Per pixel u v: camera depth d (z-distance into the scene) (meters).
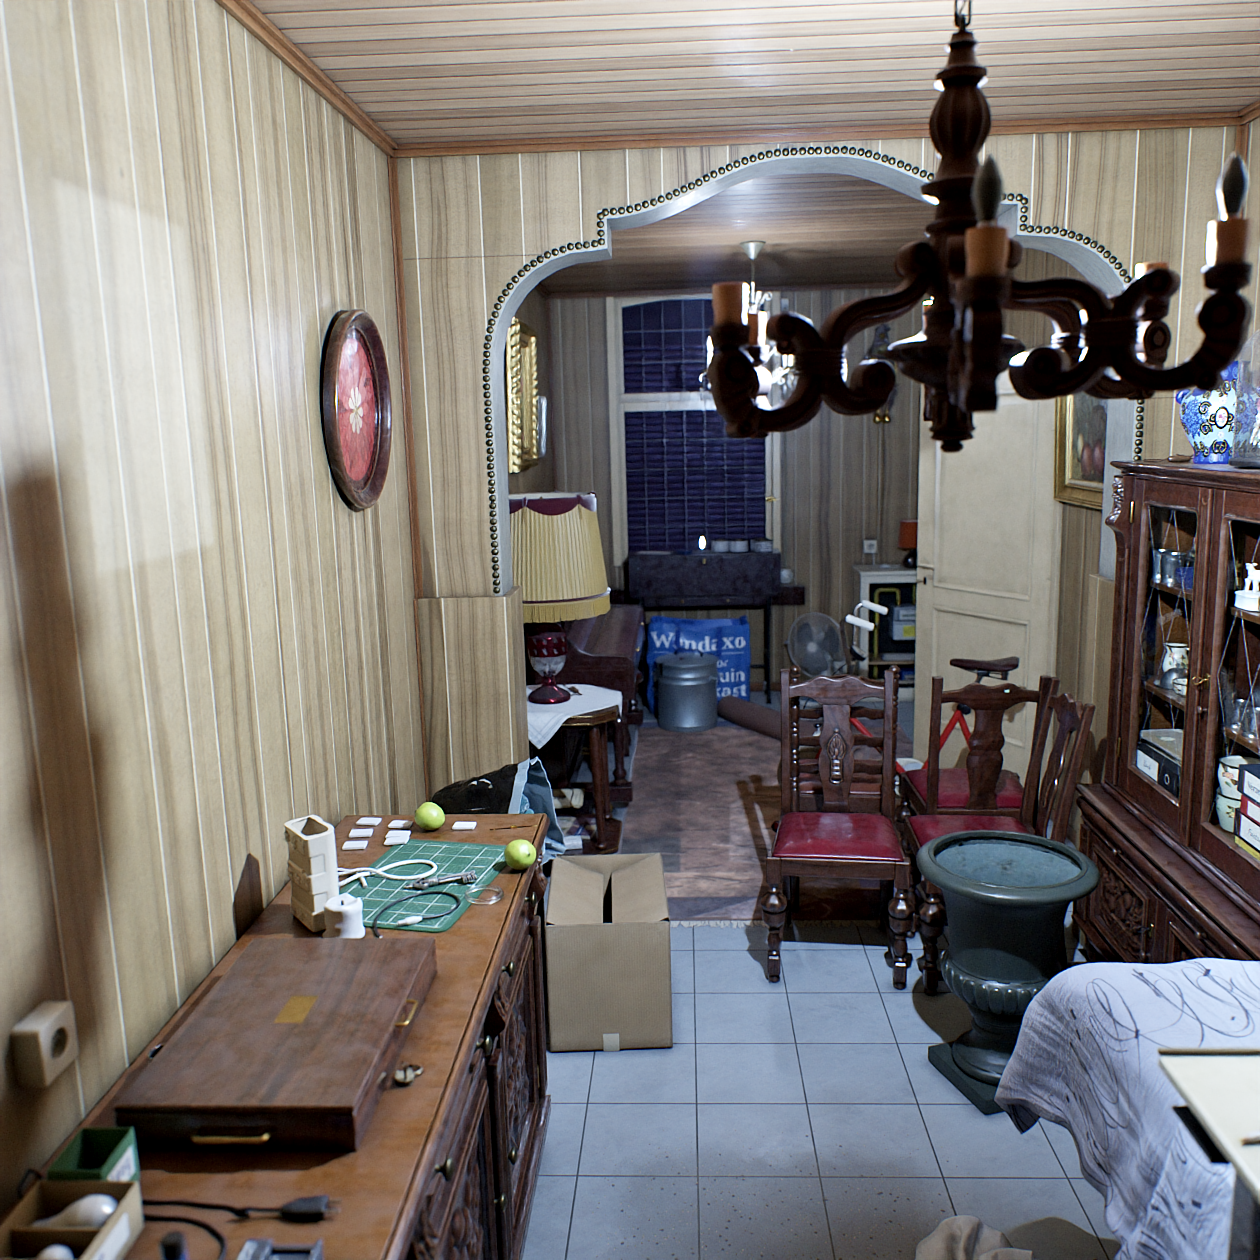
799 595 7.575
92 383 1.674
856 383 1.564
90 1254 1.245
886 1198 2.686
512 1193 2.349
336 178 2.882
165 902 1.876
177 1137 1.508
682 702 6.705
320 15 2.322
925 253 1.547
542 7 2.310
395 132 3.251
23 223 1.505
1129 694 3.389
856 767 4.132
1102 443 4.423
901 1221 2.608
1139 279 1.421
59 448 1.582
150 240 1.865
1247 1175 1.236
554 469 7.524
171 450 1.927
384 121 3.132
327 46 2.510
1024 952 2.934
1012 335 5.642
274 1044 1.644
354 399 2.943
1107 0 2.355
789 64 2.724
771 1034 3.417
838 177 4.017
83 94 1.663
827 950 3.947
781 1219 2.625
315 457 2.679
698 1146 2.898
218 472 2.120
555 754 5.304
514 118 3.136
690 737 6.632
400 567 3.457
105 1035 1.677
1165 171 3.332
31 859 1.497
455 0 2.260
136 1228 1.349
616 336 7.353
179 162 1.978
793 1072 3.215
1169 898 2.971
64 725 1.582
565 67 2.701
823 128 3.321
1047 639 5.163
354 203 3.038
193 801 1.988
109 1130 1.440
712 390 1.501
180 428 1.963
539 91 2.889
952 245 1.503
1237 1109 1.347
